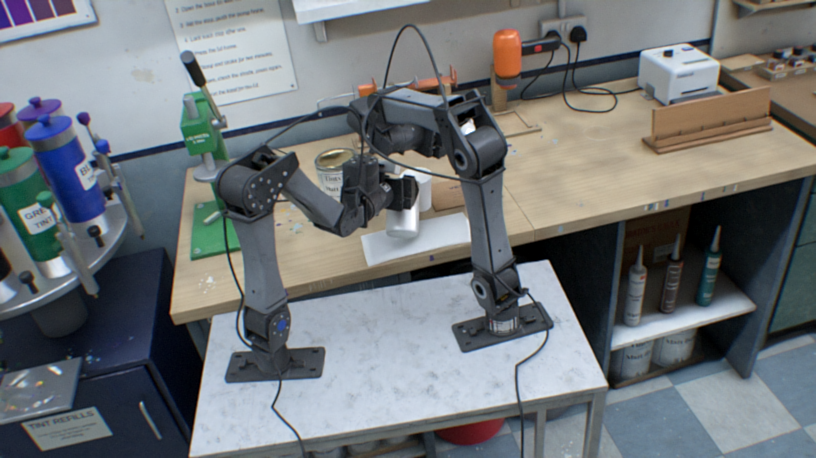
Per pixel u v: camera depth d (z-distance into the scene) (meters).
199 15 1.693
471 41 1.922
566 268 2.112
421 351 1.212
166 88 1.788
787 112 1.824
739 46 2.123
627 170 1.646
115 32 1.668
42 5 1.573
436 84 1.849
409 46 1.887
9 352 1.632
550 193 1.598
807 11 2.103
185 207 1.738
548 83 2.065
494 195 1.075
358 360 1.211
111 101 1.771
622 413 2.106
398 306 1.320
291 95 1.889
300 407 1.133
